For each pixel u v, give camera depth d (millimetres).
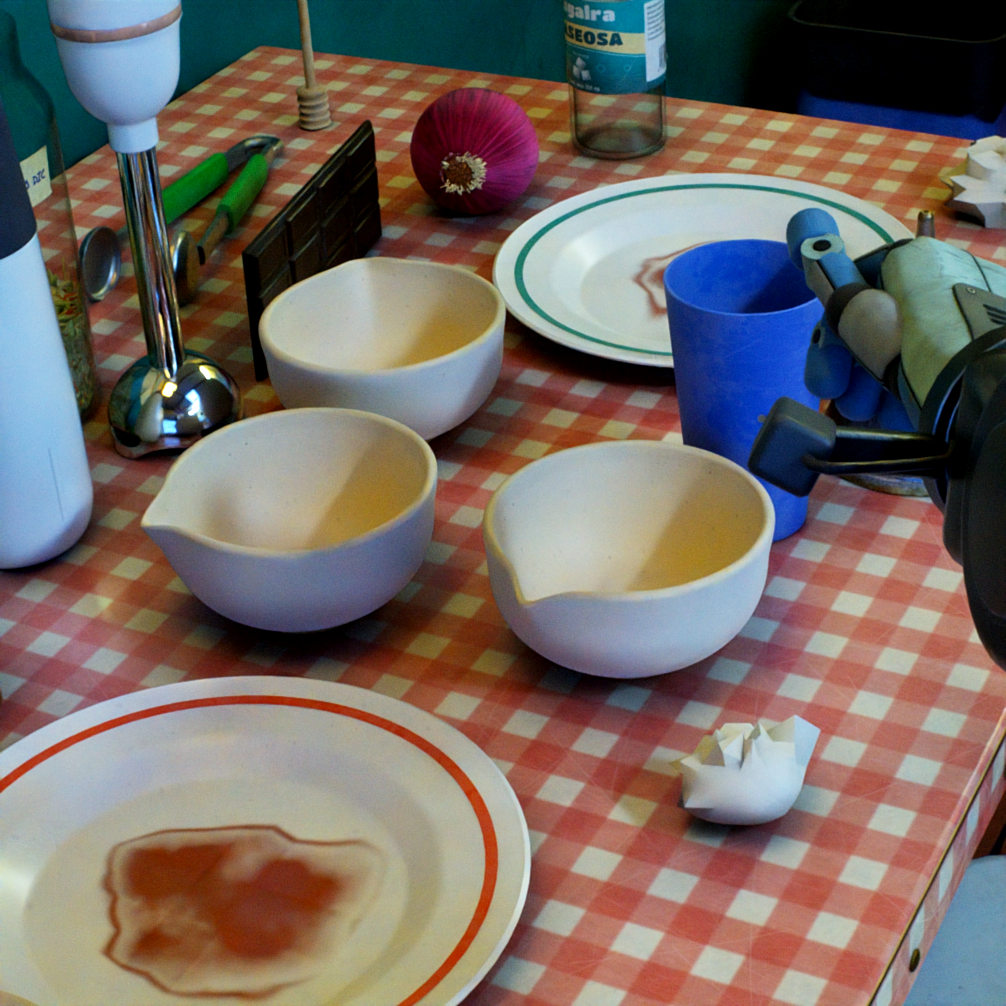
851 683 871
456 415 1019
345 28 1696
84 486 982
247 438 960
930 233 964
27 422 939
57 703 894
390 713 844
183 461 933
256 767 840
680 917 764
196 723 851
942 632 896
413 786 812
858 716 853
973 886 1223
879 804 808
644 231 1220
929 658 882
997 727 841
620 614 830
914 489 984
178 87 1509
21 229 909
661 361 1065
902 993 763
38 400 940
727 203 1228
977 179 1217
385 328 1094
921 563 940
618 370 1102
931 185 1268
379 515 959
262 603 883
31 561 975
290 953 754
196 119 1428
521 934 762
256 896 780
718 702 867
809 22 2472
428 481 905
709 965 742
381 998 717
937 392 595
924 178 1277
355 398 996
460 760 817
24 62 1351
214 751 843
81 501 980
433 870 775
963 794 809
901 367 636
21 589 968
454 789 806
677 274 937
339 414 960
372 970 742
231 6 1547
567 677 888
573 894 778
